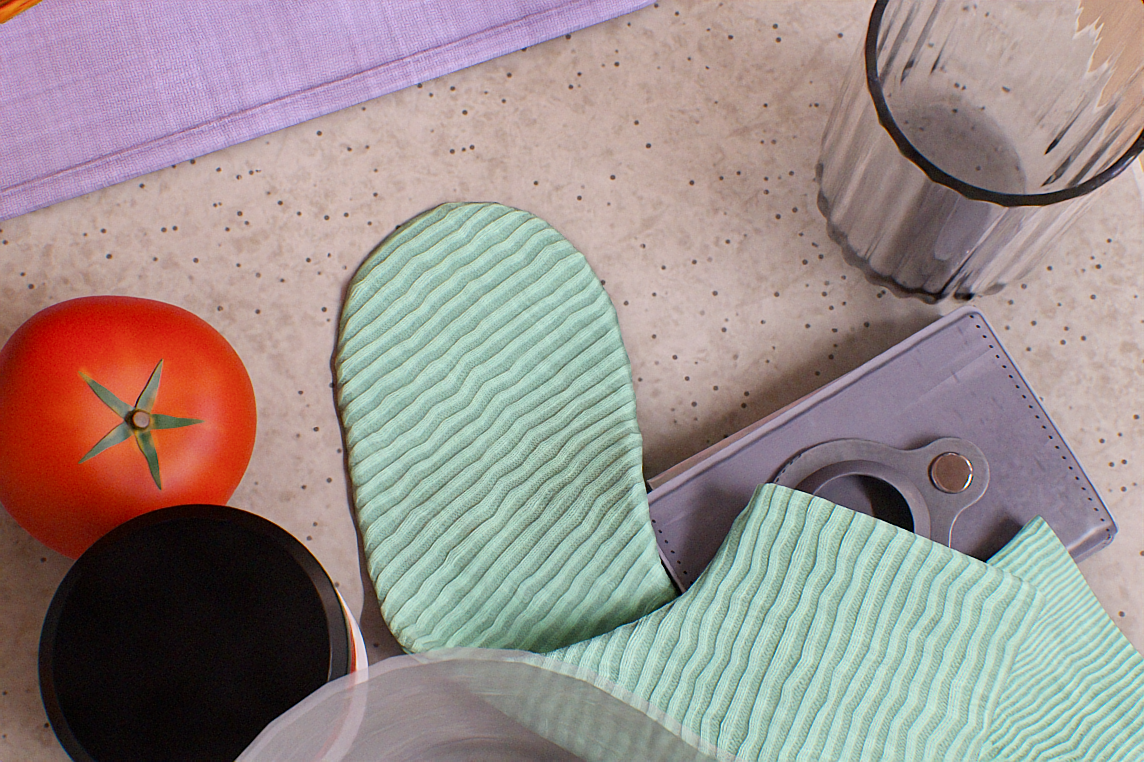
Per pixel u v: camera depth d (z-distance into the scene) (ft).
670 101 1.878
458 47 1.872
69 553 1.679
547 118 1.873
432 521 1.774
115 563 1.522
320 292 1.836
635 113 1.875
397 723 1.760
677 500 1.727
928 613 1.668
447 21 1.877
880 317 1.840
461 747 1.756
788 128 1.875
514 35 1.875
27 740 1.752
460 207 1.842
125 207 1.849
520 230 1.838
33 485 1.636
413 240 1.835
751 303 1.841
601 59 1.885
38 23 1.870
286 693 1.505
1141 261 1.854
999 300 1.845
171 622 1.514
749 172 1.866
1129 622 1.787
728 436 1.815
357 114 1.871
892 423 1.744
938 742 1.682
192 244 1.843
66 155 1.845
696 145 1.870
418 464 1.792
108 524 1.640
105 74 1.861
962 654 1.677
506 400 1.806
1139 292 1.848
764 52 1.889
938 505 1.718
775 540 1.675
